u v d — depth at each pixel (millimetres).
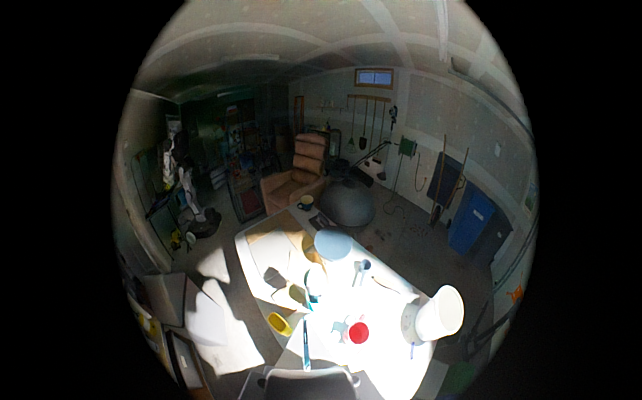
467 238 1104
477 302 495
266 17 572
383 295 471
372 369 221
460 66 475
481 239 897
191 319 283
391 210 2198
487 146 764
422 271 1220
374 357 259
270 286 486
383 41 1004
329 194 936
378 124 2504
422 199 2228
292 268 565
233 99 3105
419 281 1124
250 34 780
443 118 1397
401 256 1441
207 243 1305
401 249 1529
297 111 4462
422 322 287
